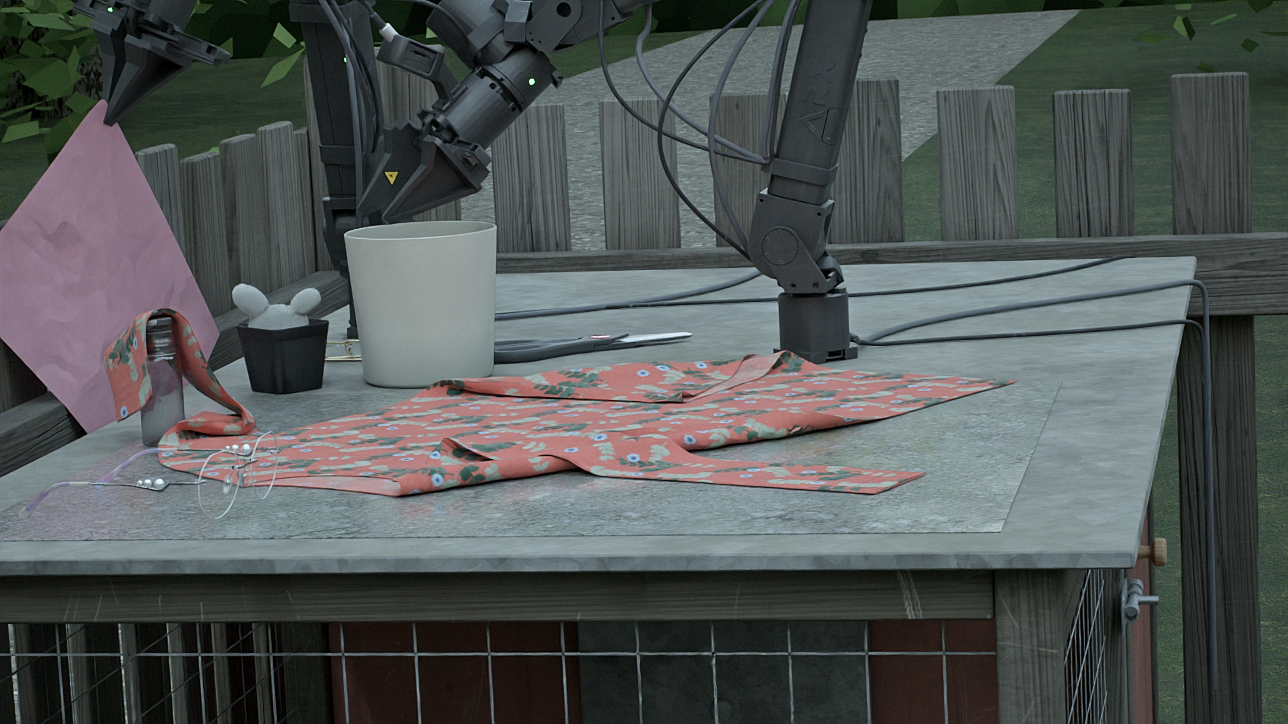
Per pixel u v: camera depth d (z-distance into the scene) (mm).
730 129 3577
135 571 2128
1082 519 2100
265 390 2794
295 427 2607
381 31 2788
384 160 2861
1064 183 3517
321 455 2459
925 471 2287
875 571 2066
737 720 2986
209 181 3215
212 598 2155
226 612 2155
